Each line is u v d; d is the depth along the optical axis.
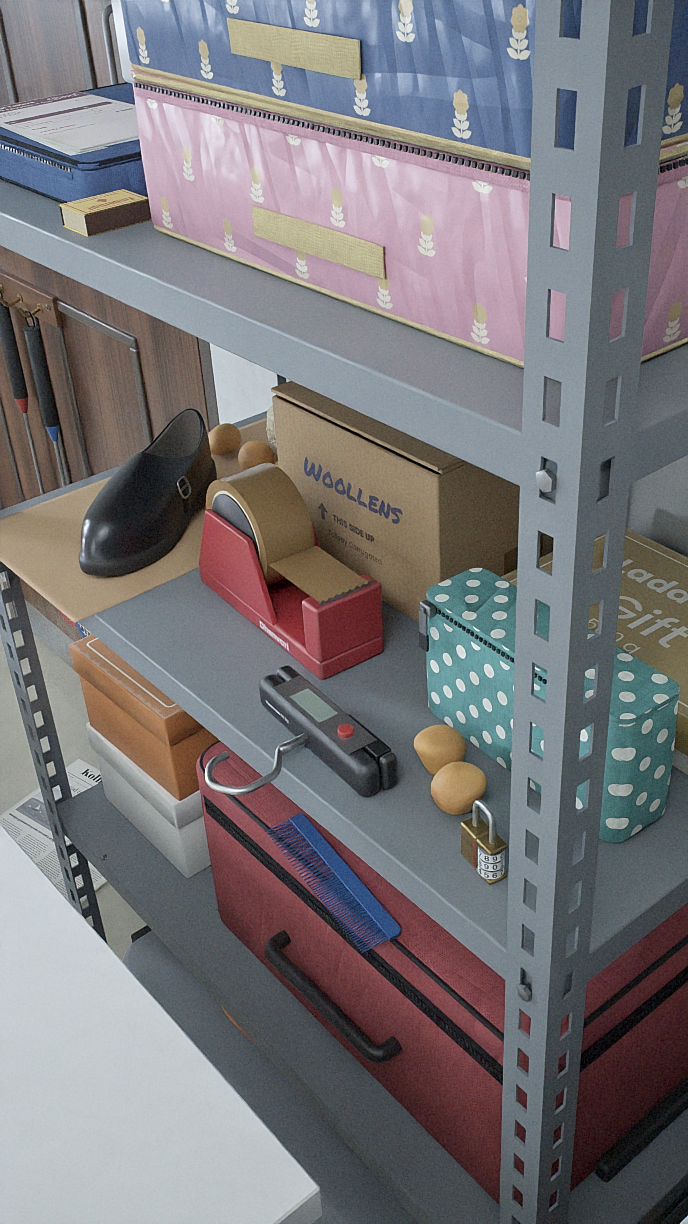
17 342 2.147
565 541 0.553
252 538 1.011
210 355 1.639
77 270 0.841
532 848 0.822
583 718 0.616
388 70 0.594
